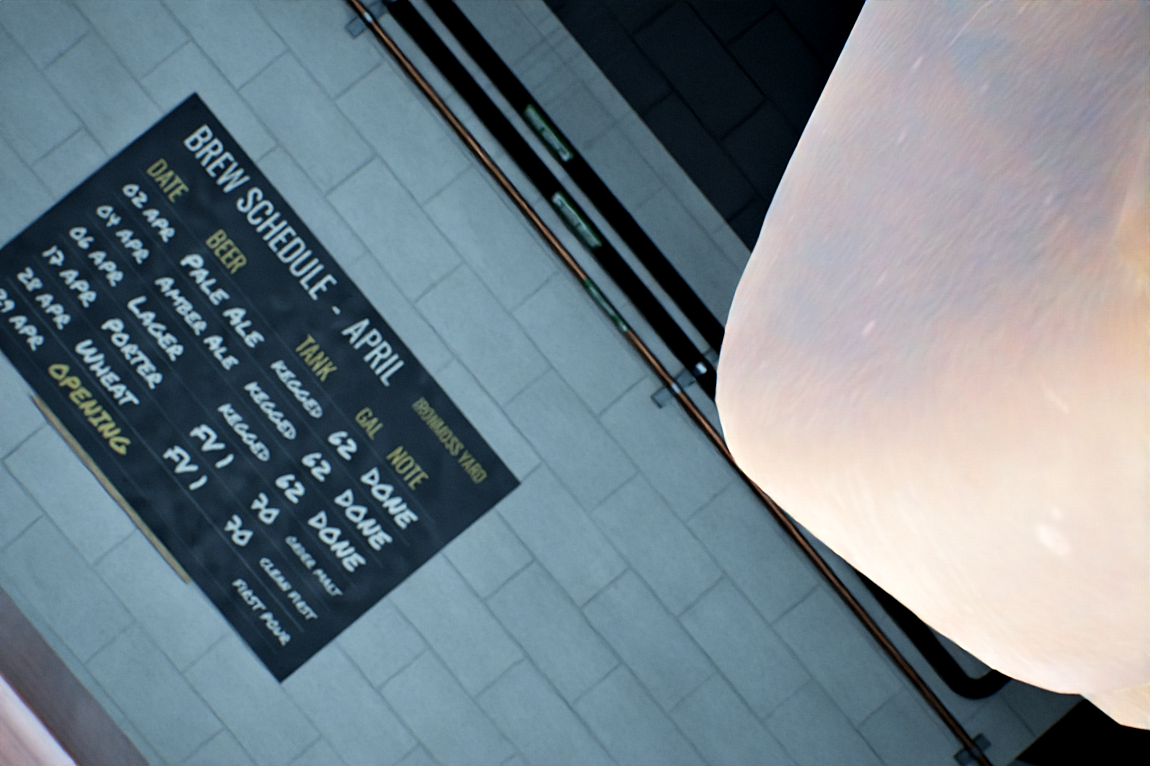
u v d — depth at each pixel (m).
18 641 2.371
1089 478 0.061
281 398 9.655
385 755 9.678
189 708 9.608
